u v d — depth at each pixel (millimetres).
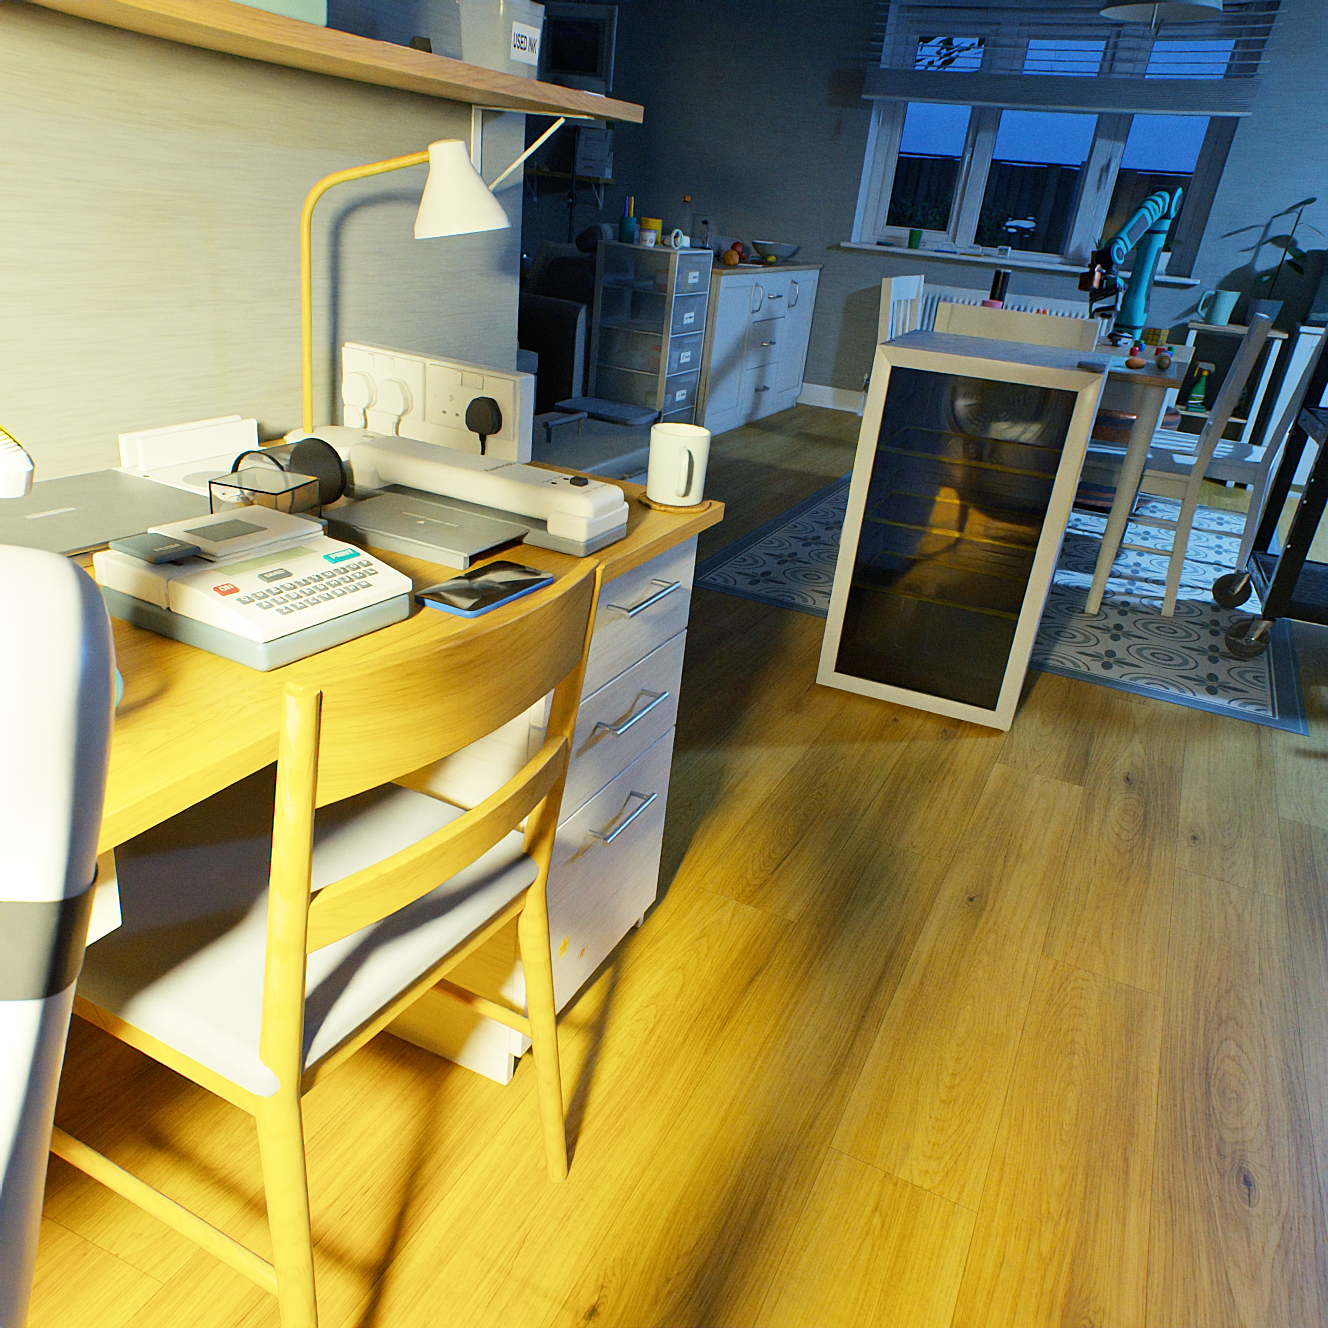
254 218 1504
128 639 934
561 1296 1240
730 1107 1510
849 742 2564
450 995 1346
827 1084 1568
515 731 1294
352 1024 963
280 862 799
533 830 1172
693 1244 1315
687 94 6551
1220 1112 1606
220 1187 1326
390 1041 1560
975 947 1895
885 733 2628
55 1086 296
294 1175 937
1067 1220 1405
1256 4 5485
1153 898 2095
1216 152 5710
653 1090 1523
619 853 1616
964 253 6177
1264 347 5740
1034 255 6201
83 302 1313
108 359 1360
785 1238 1335
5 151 1198
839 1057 1619
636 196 6879
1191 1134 1561
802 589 3549
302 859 802
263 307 1556
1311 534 3153
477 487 1283
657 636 1528
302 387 1661
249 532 1004
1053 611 3584
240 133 1451
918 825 2248
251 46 1232
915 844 2179
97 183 1294
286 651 903
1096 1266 1351
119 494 1221
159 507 1194
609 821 1546
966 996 1775
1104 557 3516
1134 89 5576
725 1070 1571
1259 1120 1602
